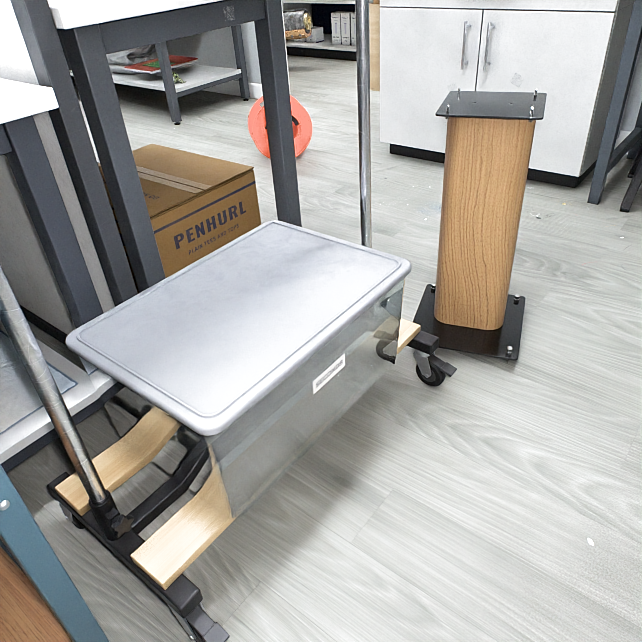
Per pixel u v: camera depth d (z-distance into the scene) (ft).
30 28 2.598
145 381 2.672
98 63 2.918
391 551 3.269
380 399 4.310
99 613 3.081
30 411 3.496
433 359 4.252
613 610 2.916
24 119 2.726
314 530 3.416
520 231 6.400
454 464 3.755
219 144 9.747
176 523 2.942
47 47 2.666
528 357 4.599
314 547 3.322
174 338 2.953
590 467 3.663
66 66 2.764
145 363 2.795
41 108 2.679
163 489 3.209
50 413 2.408
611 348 4.623
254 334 2.935
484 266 4.396
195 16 3.312
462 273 4.501
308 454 3.909
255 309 3.128
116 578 3.245
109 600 3.138
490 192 4.039
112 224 3.258
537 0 6.302
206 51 12.505
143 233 3.491
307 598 3.074
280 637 2.914
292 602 3.061
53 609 1.962
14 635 2.453
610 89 6.794
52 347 5.148
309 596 3.082
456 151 3.963
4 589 2.633
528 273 5.655
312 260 3.542
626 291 5.282
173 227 3.950
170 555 2.793
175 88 10.635
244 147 9.523
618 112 6.186
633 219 6.460
